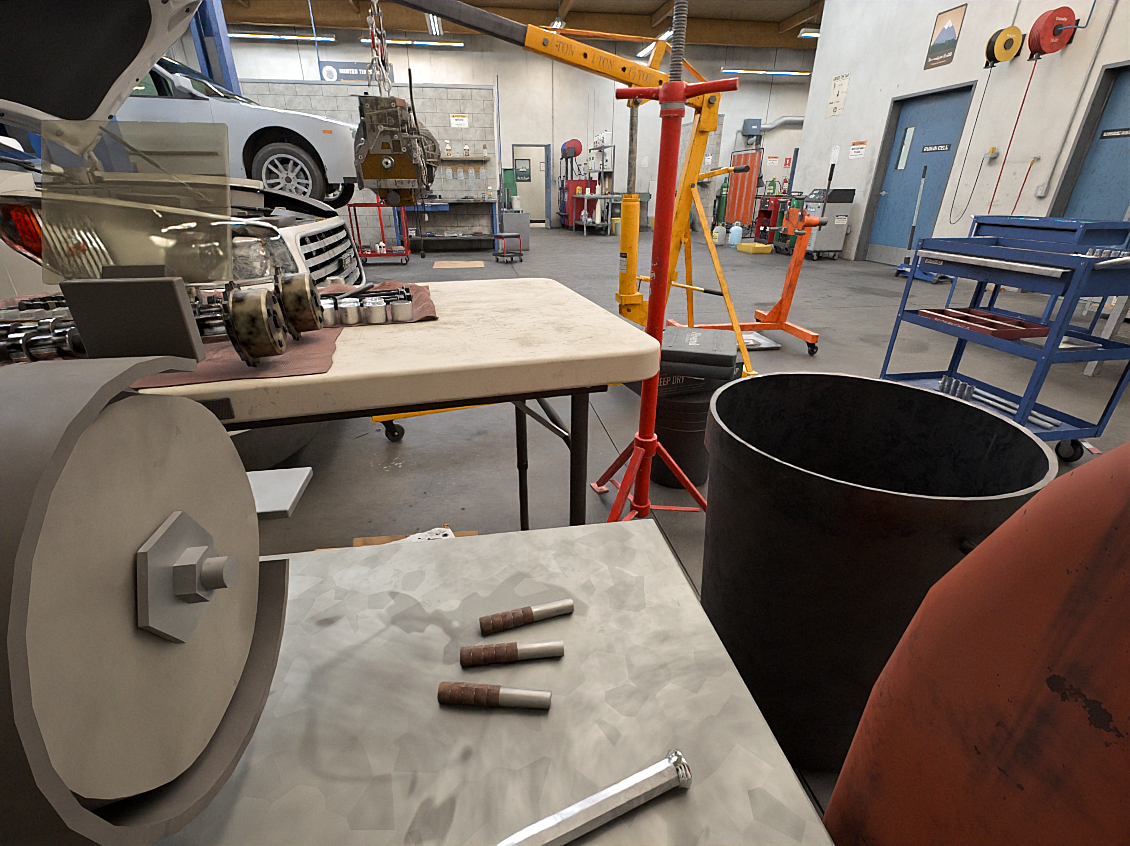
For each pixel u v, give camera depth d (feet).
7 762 0.404
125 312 0.660
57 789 0.431
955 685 0.676
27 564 0.418
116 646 0.565
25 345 1.701
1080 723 0.532
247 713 0.786
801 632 2.948
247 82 27.136
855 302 17.497
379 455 7.484
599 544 1.350
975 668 0.646
